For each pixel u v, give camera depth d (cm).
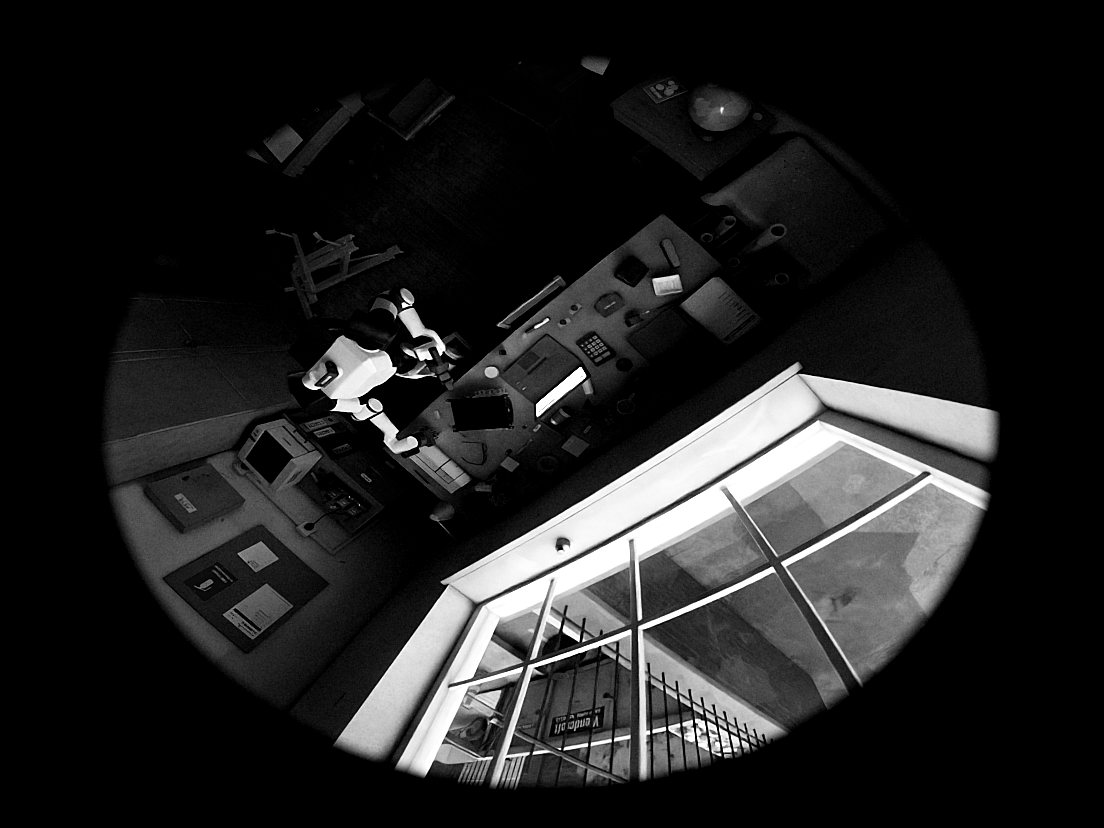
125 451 114.6
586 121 179.2
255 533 163.6
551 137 165.8
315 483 201.5
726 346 147.2
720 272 136.7
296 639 139.4
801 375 93.8
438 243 228.7
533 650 93.7
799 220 130.5
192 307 184.0
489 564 135.8
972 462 46.6
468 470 189.0
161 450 134.7
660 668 158.0
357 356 111.5
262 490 185.1
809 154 119.4
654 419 164.4
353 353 111.2
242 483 179.7
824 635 45.2
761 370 119.6
